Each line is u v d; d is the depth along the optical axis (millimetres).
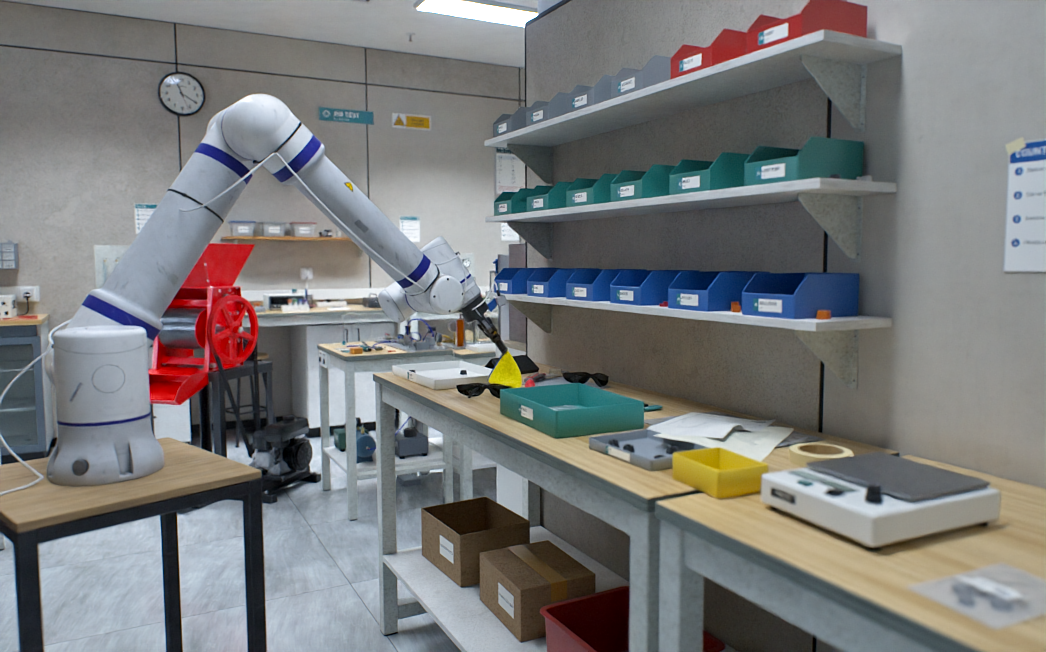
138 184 5319
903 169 1469
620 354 2340
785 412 1760
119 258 5049
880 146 1511
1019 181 1277
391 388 2369
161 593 2912
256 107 1625
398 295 2019
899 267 1485
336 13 5161
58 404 1453
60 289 5148
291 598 2865
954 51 1369
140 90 5284
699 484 1245
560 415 1608
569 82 2535
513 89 6604
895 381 1504
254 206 5685
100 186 5214
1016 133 1281
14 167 4980
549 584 1988
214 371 4045
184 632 2607
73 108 5108
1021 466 1297
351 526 3635
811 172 1451
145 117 5310
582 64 2460
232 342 4040
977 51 1333
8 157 4961
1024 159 1268
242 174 1754
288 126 1660
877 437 1546
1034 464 1278
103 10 5091
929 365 1438
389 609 2575
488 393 2158
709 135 1947
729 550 1049
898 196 1481
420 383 2305
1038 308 1262
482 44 5912
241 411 5748
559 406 1944
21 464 1580
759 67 1560
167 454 1657
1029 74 1258
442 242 2104
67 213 5135
